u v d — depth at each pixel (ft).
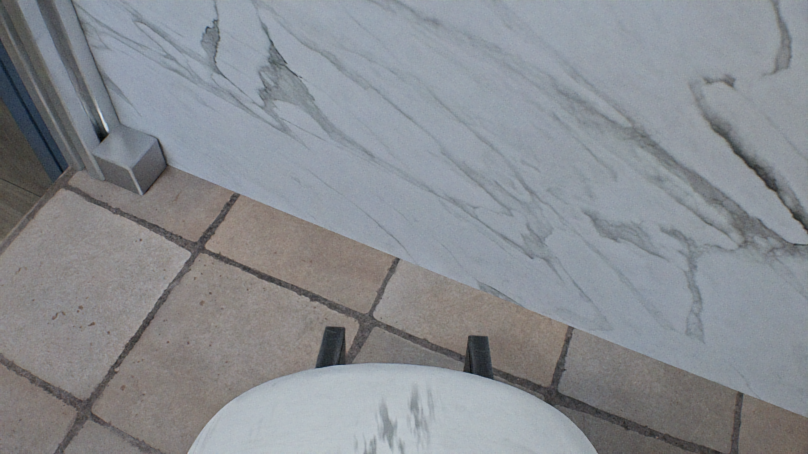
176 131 1.385
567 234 1.119
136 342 1.249
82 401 1.160
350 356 1.284
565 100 0.873
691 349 1.255
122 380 1.197
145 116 1.387
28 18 1.045
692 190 0.906
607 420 1.250
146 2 1.058
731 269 1.008
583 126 0.899
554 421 0.285
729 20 0.669
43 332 1.235
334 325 1.322
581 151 0.941
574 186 1.010
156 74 1.231
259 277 1.372
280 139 1.243
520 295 1.357
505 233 1.194
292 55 1.027
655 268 1.092
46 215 1.408
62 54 1.208
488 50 0.858
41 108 1.297
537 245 1.183
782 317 1.049
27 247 1.351
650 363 1.337
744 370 1.236
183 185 1.501
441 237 1.296
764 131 0.767
